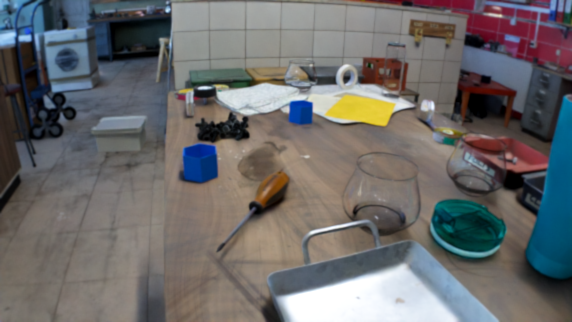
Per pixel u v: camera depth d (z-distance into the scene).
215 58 2.450
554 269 0.338
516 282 0.346
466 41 4.520
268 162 0.610
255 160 0.615
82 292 1.358
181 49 2.356
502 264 0.376
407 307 0.320
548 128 3.167
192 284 0.346
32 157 2.363
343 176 0.575
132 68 5.922
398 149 0.686
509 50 3.939
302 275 0.336
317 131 0.760
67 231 1.734
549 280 0.343
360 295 0.336
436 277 0.337
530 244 0.373
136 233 1.776
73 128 3.163
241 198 0.504
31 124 2.857
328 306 0.323
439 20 2.819
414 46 2.855
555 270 0.338
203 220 0.451
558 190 0.319
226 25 2.378
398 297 0.333
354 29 2.650
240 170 0.583
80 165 2.456
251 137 0.716
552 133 3.206
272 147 0.674
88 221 1.835
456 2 4.742
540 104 3.234
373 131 0.774
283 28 2.499
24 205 1.917
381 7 2.628
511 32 3.887
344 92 1.055
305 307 0.321
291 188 0.535
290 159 0.628
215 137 0.687
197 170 0.531
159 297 1.389
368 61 2.570
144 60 6.682
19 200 1.962
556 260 0.334
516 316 0.301
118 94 4.305
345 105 0.923
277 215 0.468
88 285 1.401
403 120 0.856
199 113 0.849
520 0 3.548
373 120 0.835
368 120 0.832
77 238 1.689
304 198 0.510
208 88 0.920
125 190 2.168
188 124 0.777
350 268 0.354
